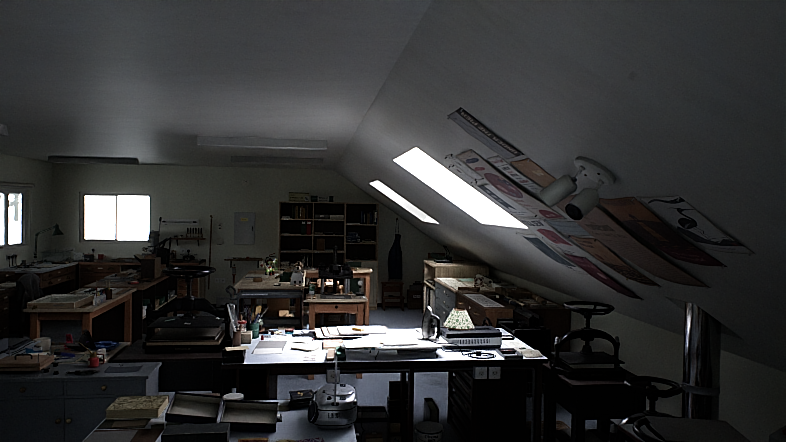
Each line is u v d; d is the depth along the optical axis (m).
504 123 2.522
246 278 8.079
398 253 11.183
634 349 5.022
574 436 4.049
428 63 2.434
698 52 1.288
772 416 3.522
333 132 5.358
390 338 4.434
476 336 4.597
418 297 11.112
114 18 2.129
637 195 2.312
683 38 1.277
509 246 5.762
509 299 6.474
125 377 3.939
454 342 4.563
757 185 1.655
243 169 10.883
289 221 11.005
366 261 10.879
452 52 2.164
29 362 3.973
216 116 4.501
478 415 4.527
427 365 4.241
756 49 1.169
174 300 4.629
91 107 4.184
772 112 1.318
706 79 1.358
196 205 10.787
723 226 2.064
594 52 1.553
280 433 2.847
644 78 1.517
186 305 4.624
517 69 1.946
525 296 6.884
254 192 10.919
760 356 3.451
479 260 9.181
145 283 7.505
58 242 10.489
